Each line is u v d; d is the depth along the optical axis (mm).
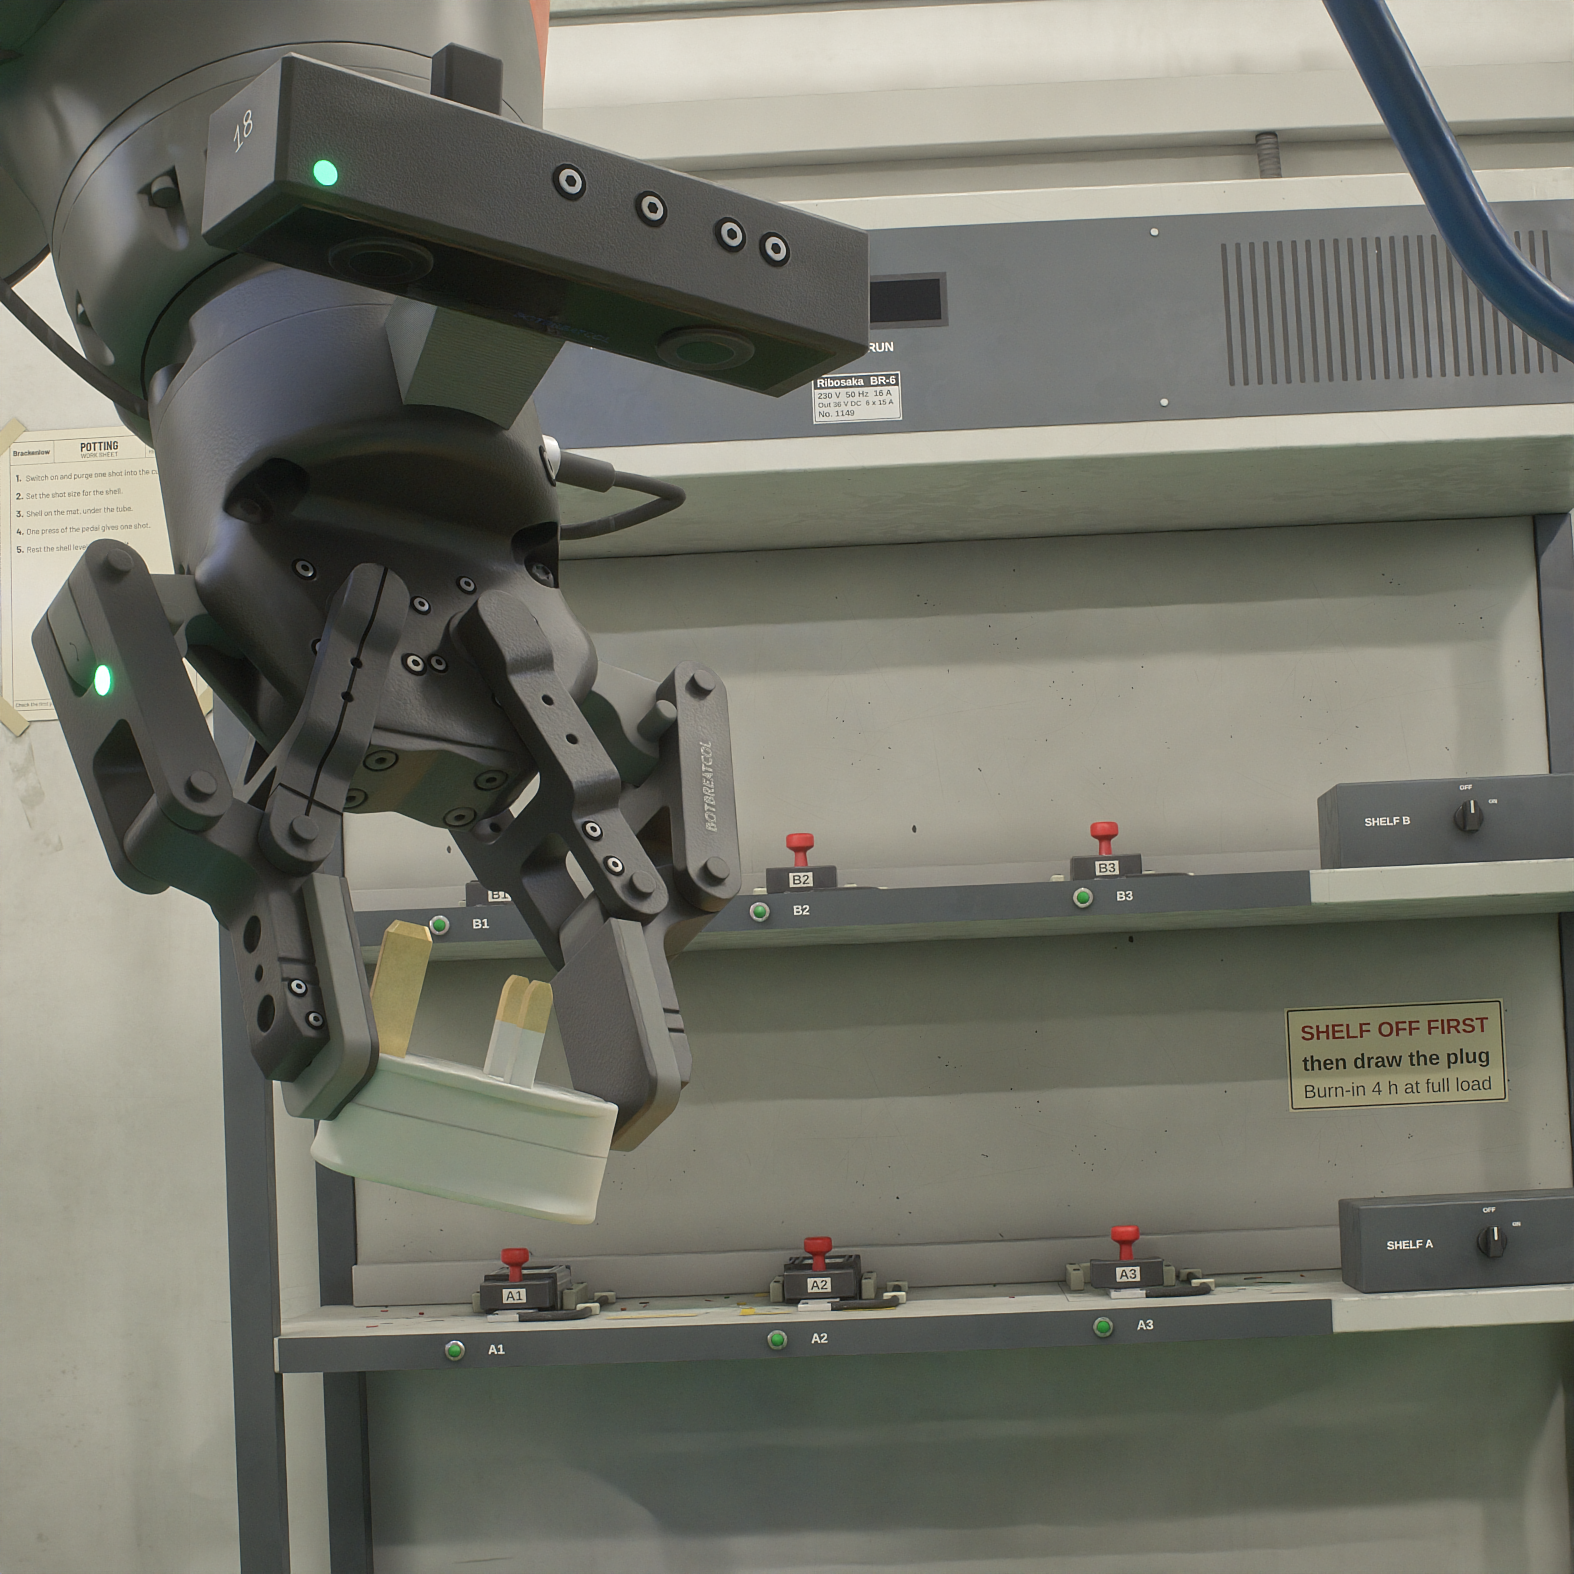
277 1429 2625
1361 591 3039
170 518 594
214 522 574
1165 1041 3008
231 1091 2648
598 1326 2638
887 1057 3017
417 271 545
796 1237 3005
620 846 575
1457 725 3023
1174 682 3038
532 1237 3015
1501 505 2978
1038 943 3021
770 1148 3014
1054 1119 3005
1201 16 3148
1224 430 2664
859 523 2941
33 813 3123
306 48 609
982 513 2914
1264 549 3046
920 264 2687
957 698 3045
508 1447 3047
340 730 544
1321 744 3027
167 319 610
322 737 542
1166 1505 3017
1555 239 2667
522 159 546
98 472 3149
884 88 3154
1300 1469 3015
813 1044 3021
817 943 2973
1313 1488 3012
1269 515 2986
